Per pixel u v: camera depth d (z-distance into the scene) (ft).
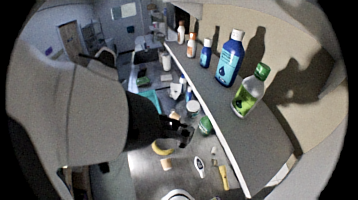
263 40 0.755
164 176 1.665
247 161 0.572
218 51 1.603
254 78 0.602
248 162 0.565
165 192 1.444
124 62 10.762
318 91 0.282
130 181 3.553
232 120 0.819
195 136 2.255
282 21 0.430
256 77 0.577
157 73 3.926
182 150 2.040
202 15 1.642
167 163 1.701
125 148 0.280
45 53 2.077
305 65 0.378
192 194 1.415
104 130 0.182
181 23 1.711
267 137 0.677
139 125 0.306
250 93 0.644
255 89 0.601
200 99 1.015
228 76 0.990
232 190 1.376
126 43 11.745
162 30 4.850
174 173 1.712
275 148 0.593
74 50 5.259
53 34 2.296
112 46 10.114
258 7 0.475
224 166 1.643
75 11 3.674
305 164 0.247
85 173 3.068
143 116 0.330
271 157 0.549
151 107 0.394
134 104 0.313
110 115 0.200
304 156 0.341
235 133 0.736
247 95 0.675
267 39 0.701
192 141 2.175
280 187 0.307
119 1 7.316
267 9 0.395
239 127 0.770
